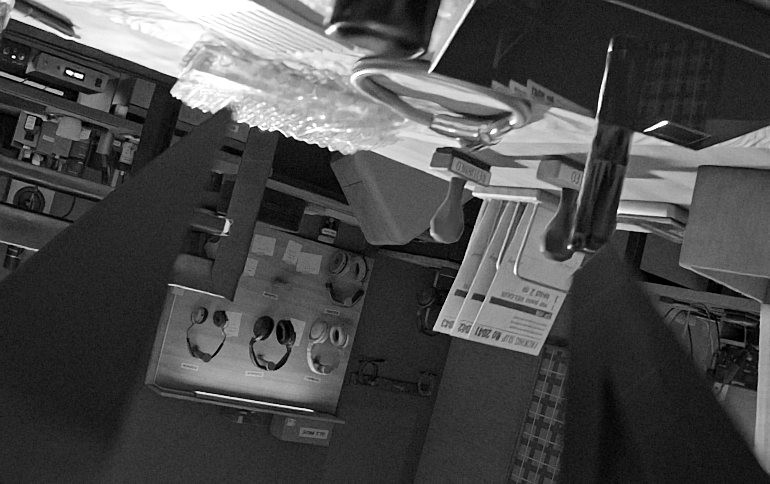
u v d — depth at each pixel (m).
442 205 0.736
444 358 3.788
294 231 2.816
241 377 3.154
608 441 0.117
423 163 0.833
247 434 3.227
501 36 0.350
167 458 3.033
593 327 0.124
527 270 0.852
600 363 0.121
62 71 2.057
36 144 2.371
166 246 0.086
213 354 3.022
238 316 3.123
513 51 0.365
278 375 3.249
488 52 0.376
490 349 3.602
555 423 3.154
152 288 0.081
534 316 0.880
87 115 2.099
